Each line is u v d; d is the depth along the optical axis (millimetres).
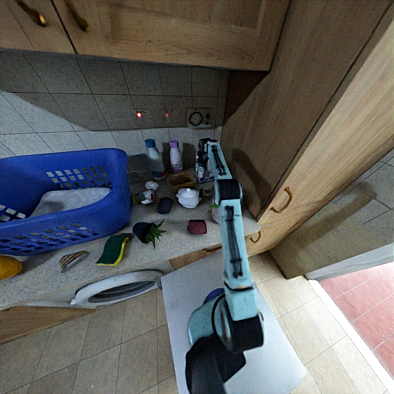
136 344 888
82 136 630
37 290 397
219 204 296
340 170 505
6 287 398
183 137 787
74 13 226
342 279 1252
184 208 663
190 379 268
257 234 798
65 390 750
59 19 243
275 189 478
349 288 1200
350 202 679
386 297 1166
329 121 299
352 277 1269
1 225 302
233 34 327
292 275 1155
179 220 609
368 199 613
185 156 884
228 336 235
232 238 266
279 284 1192
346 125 333
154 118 670
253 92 496
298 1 303
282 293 1144
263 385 373
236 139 675
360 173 589
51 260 458
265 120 463
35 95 495
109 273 440
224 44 334
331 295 1153
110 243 489
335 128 323
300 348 917
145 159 811
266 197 531
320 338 958
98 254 481
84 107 560
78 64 475
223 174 323
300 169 408
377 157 522
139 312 1004
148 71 543
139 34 283
